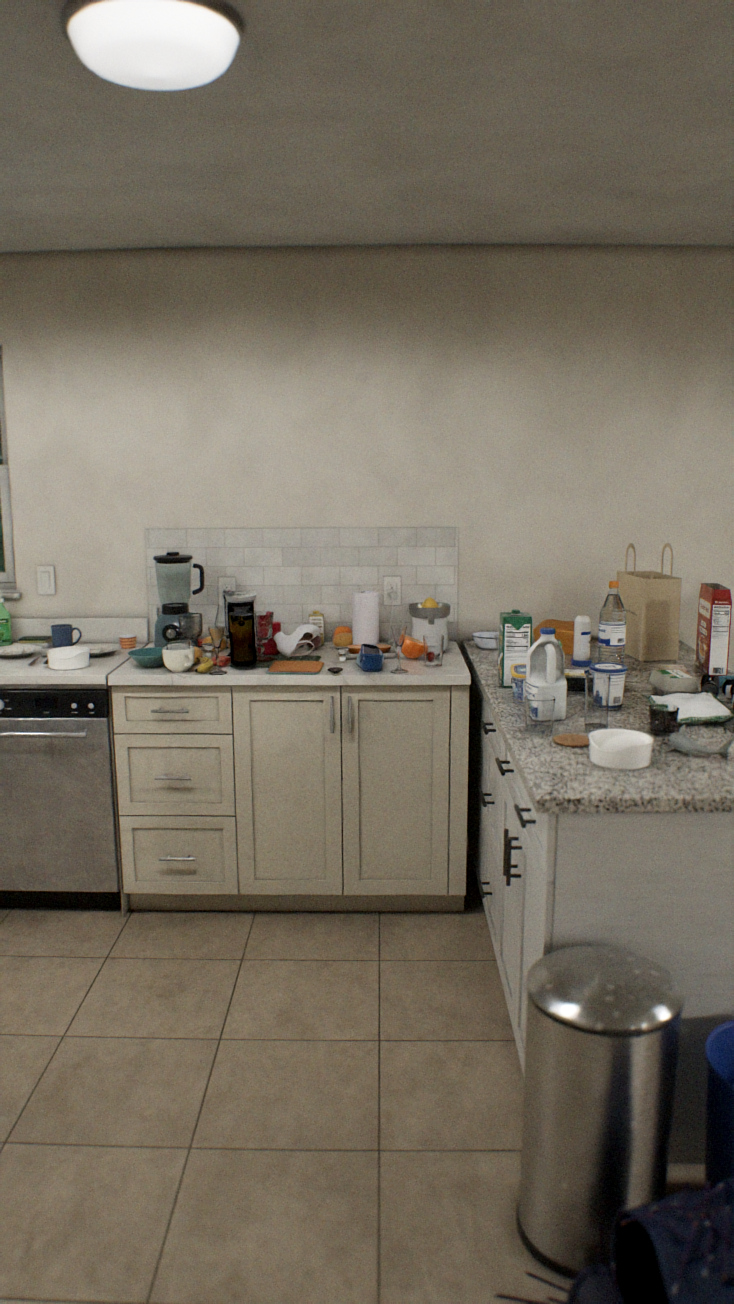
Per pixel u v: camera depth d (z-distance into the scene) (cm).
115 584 382.6
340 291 360.7
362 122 227.2
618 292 359.0
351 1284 185.9
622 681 271.9
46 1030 274.0
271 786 334.4
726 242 348.5
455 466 372.0
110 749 333.7
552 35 179.2
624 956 195.1
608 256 356.7
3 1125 232.6
